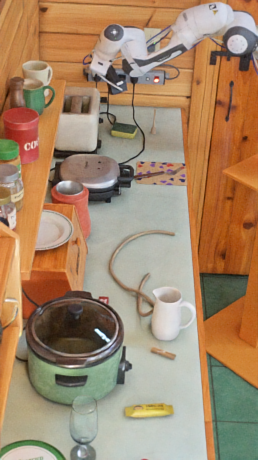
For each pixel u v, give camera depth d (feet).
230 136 12.008
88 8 11.029
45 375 6.828
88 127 10.183
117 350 6.851
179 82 11.611
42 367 6.797
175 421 6.952
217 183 12.467
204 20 9.438
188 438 6.805
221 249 13.165
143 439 6.776
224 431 10.727
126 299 8.243
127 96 11.749
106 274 8.562
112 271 8.550
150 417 6.976
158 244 9.042
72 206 8.491
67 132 10.229
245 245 13.112
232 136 12.007
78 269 8.179
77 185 8.894
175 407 7.082
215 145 12.097
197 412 7.046
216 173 12.367
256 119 11.843
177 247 9.012
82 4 11.009
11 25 8.560
